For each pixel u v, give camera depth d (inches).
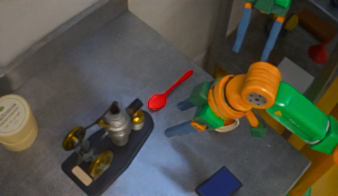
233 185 30.36
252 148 32.74
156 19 51.94
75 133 28.62
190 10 57.49
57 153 31.94
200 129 25.18
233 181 30.54
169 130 27.81
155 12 50.51
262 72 20.98
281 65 65.60
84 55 37.38
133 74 36.35
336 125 22.58
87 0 38.73
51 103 34.47
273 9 26.73
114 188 30.56
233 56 67.33
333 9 40.17
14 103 30.80
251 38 69.68
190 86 35.84
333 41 70.48
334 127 22.25
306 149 50.75
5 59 34.91
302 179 52.28
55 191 30.15
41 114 33.84
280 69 65.13
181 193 30.52
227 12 56.53
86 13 36.14
